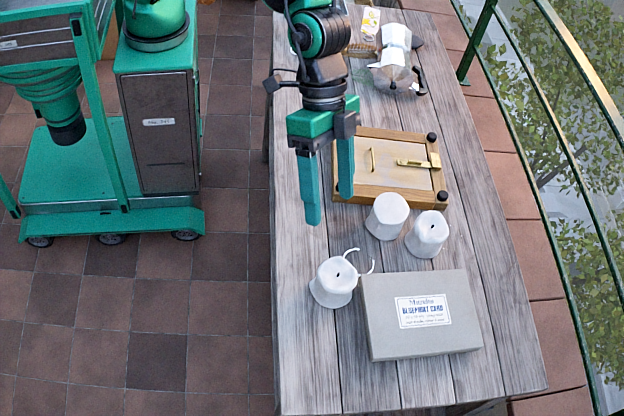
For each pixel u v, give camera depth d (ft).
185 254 5.615
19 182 5.836
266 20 8.504
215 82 7.369
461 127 3.952
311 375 2.617
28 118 6.491
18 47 3.117
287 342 2.714
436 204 3.340
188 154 4.648
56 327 4.823
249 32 8.228
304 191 2.374
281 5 2.128
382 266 3.113
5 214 5.519
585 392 3.323
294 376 2.601
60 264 5.273
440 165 3.478
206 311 5.244
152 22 3.572
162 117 4.185
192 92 4.033
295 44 2.071
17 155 6.078
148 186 4.944
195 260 5.590
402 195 3.318
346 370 2.659
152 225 5.223
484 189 3.587
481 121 4.979
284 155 3.512
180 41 3.881
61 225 5.040
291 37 2.122
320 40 2.045
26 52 3.180
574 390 3.329
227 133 6.787
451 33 5.908
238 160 6.532
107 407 4.429
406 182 3.398
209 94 7.198
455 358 2.772
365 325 2.771
